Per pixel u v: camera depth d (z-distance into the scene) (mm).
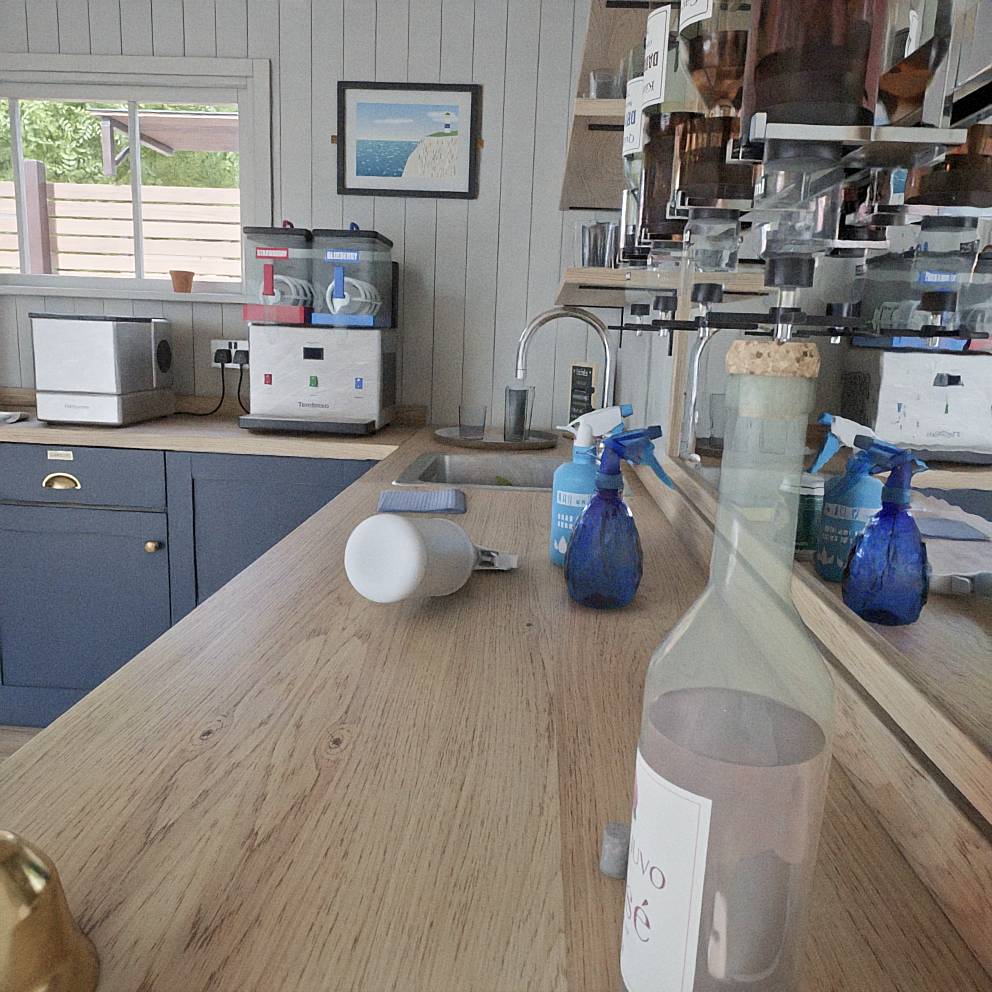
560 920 426
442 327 2585
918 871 471
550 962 397
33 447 2215
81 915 416
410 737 611
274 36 2449
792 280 468
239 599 900
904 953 413
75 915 415
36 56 2486
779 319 479
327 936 408
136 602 2294
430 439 2286
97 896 430
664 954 325
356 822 503
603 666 757
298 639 792
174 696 661
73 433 2181
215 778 545
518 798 536
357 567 803
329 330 2279
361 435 2310
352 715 642
